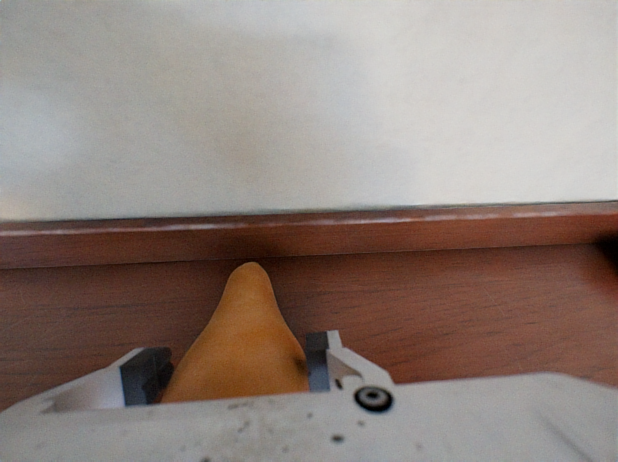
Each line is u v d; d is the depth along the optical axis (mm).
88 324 153
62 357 139
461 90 119
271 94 115
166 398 80
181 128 124
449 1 93
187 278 179
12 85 105
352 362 69
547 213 174
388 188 167
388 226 171
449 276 183
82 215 168
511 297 171
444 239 189
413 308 164
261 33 96
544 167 161
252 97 115
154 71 104
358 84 114
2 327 151
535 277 184
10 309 160
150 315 158
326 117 125
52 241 160
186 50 99
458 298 170
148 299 166
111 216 170
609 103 129
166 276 180
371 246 190
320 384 80
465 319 158
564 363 140
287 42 99
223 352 83
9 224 157
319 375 80
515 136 141
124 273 182
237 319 102
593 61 113
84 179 145
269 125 126
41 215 165
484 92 120
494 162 155
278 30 96
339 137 134
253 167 146
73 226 156
